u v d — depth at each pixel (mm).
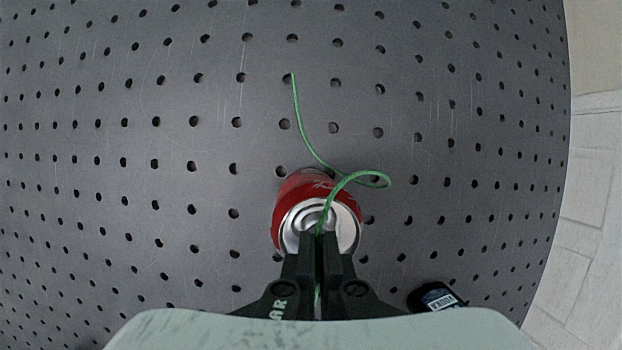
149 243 254
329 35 239
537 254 304
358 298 71
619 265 346
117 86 227
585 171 489
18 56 199
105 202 243
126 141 237
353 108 251
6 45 193
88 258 250
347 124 253
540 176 283
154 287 261
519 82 261
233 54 235
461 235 280
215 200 253
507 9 245
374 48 244
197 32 228
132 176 242
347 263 102
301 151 253
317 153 254
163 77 239
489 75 256
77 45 211
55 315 257
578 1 438
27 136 218
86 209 241
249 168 251
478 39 249
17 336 257
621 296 323
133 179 243
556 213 297
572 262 495
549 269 581
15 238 234
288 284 82
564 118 275
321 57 242
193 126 248
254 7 229
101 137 233
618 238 362
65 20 203
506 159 273
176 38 226
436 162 265
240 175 252
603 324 346
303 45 239
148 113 235
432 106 256
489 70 255
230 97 241
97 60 218
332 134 253
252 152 250
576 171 524
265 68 239
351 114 252
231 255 266
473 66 253
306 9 233
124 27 216
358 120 253
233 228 258
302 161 254
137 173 242
